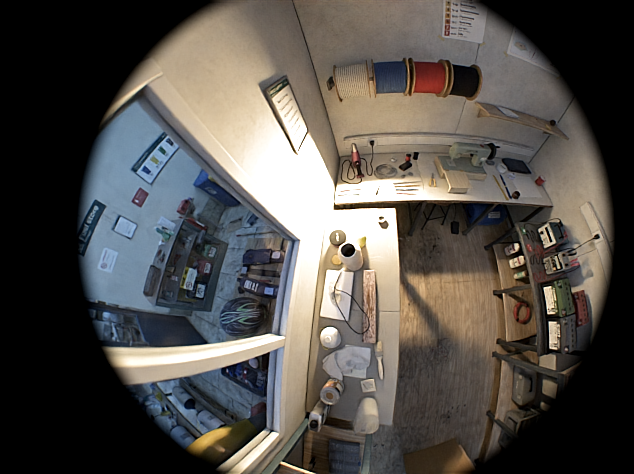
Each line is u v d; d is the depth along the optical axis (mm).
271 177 498
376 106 1003
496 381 860
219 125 267
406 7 343
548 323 559
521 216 1291
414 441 772
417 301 1467
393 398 552
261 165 442
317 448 439
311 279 835
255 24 233
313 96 801
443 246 1651
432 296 1453
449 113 932
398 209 1977
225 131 288
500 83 566
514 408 548
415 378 1127
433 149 1289
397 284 817
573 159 500
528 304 987
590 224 415
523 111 654
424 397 1010
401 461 658
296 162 668
